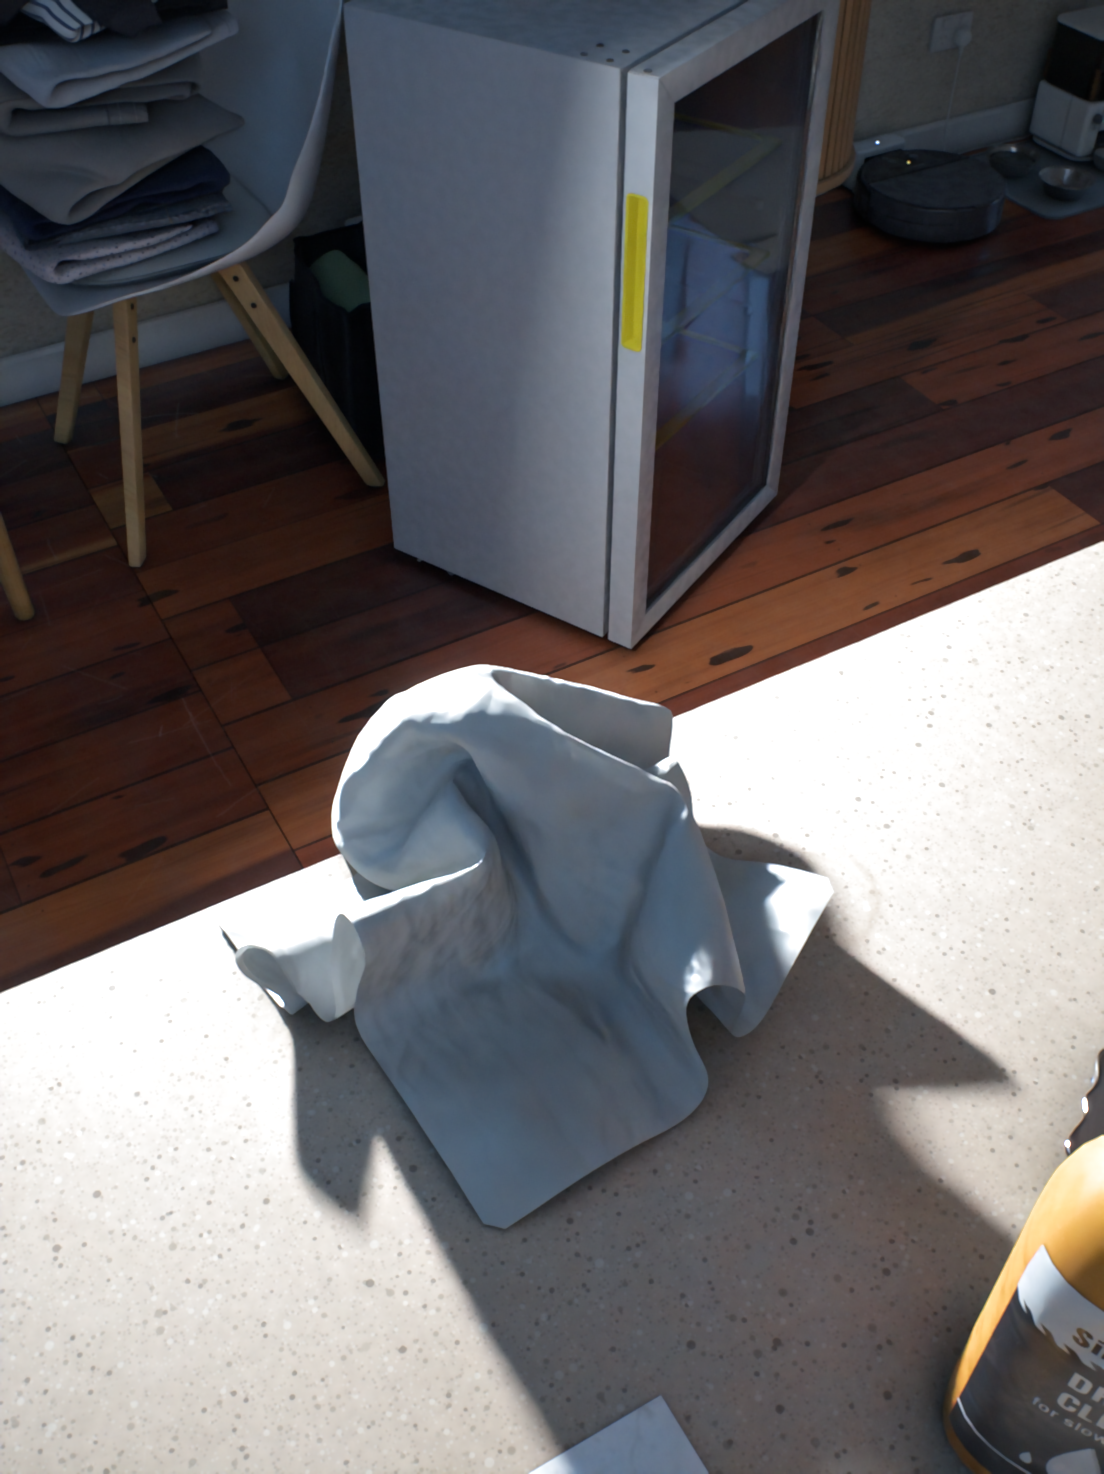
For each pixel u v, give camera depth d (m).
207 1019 0.641
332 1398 0.523
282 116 2.217
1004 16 3.304
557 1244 0.566
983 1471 0.492
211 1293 0.551
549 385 1.925
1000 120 3.488
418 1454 0.509
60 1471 0.504
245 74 2.280
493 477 2.095
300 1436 0.513
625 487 1.958
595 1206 0.577
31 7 1.811
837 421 2.624
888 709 0.783
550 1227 0.571
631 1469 0.504
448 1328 0.542
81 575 2.306
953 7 3.214
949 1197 0.579
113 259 2.046
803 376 2.735
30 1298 0.549
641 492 1.959
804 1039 0.633
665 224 1.709
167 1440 0.512
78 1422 0.516
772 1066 0.623
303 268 2.419
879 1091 0.614
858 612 2.237
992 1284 0.553
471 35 1.662
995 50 3.355
